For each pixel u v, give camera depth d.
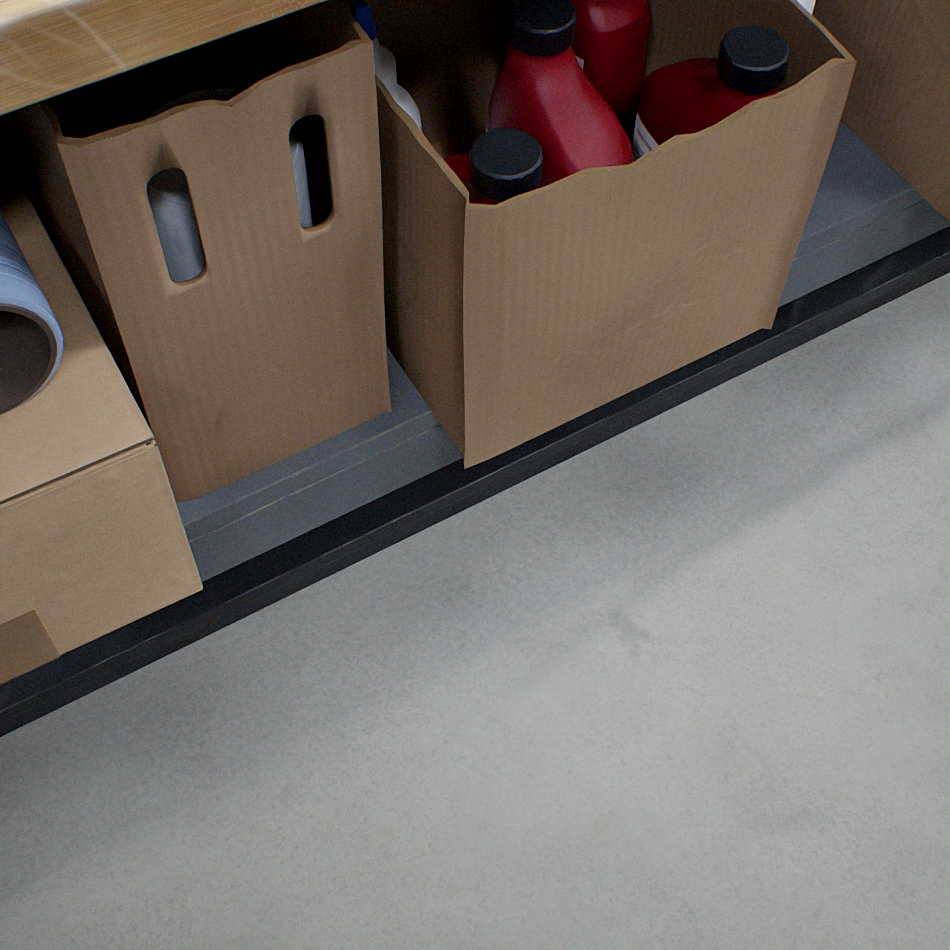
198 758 1.215
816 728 1.241
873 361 1.475
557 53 0.836
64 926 1.133
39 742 1.221
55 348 0.721
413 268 0.851
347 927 1.136
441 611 1.300
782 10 0.840
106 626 0.853
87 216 0.686
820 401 1.445
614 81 0.966
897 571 1.332
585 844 1.178
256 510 0.940
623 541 1.346
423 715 1.241
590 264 0.811
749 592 1.317
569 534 1.349
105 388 0.751
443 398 0.918
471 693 1.254
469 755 1.221
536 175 0.759
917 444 1.416
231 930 1.134
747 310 0.971
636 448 1.408
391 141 0.793
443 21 1.022
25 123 0.746
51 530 0.750
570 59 0.853
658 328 0.910
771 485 1.385
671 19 0.962
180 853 1.168
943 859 1.176
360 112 0.727
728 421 1.428
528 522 1.356
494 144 0.761
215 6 0.595
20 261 0.716
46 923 1.134
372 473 0.983
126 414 0.742
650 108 0.897
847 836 1.186
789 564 1.335
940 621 1.303
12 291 0.684
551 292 0.813
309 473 0.939
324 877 1.159
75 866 1.161
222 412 0.857
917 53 1.014
